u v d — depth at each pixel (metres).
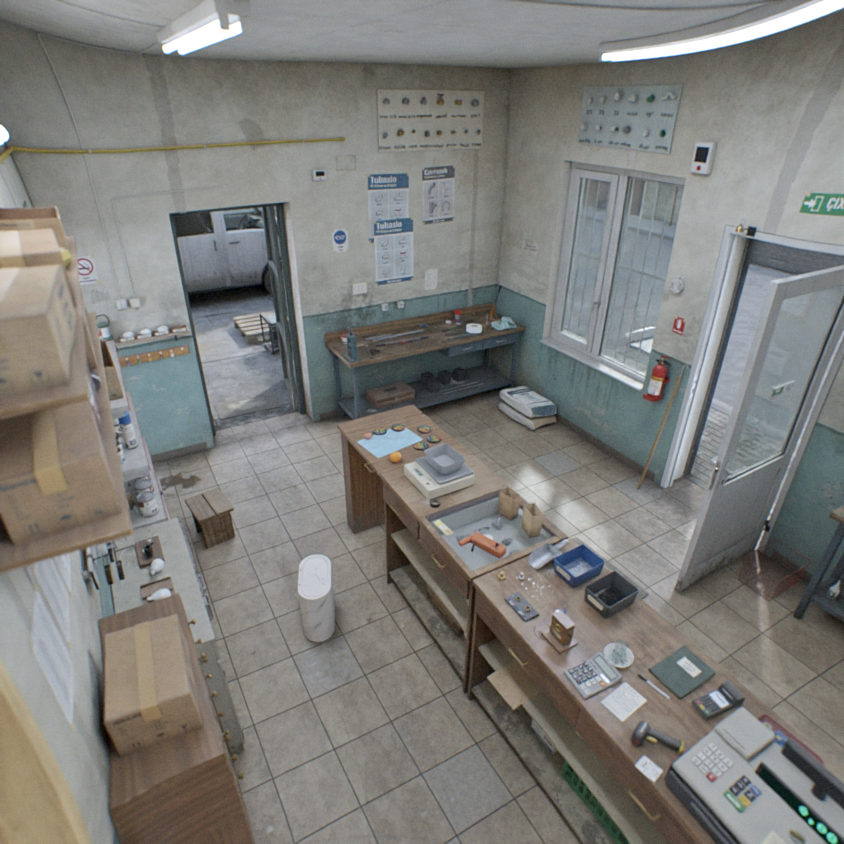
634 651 2.331
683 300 4.245
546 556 2.819
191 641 2.005
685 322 4.278
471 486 3.332
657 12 2.133
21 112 3.690
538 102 5.009
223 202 4.509
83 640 1.728
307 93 4.443
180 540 2.976
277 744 2.904
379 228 5.266
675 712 2.083
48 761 1.174
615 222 4.741
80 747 1.390
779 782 1.705
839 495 3.562
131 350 4.663
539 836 2.528
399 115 4.872
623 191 4.586
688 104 3.799
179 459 5.236
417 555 3.513
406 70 4.735
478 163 5.467
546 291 5.561
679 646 2.347
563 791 2.594
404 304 5.763
